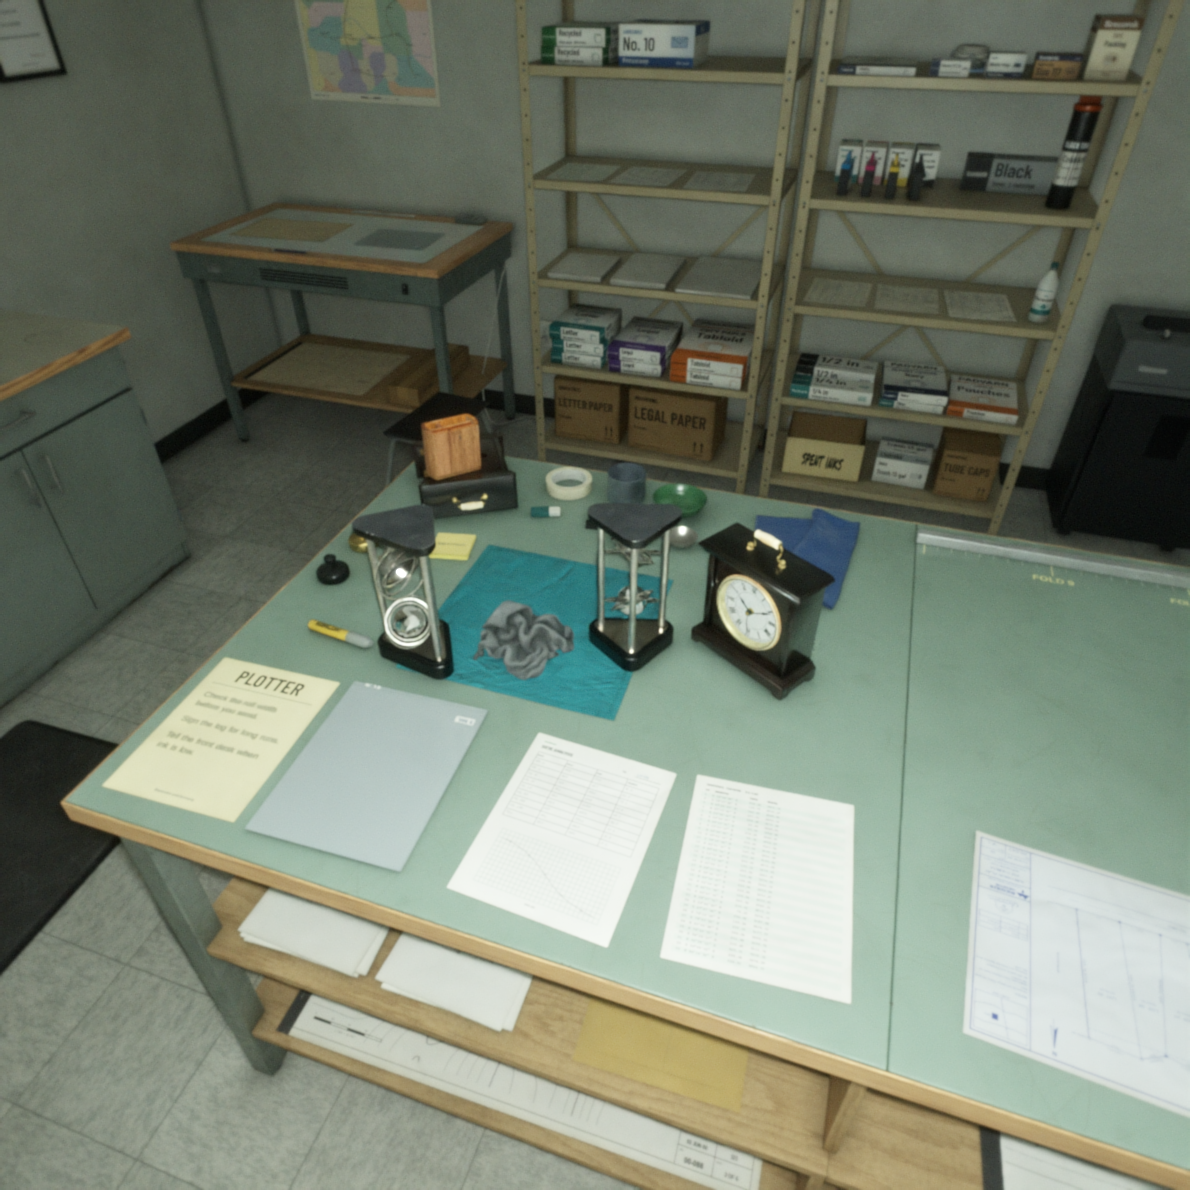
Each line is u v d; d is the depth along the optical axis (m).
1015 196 2.749
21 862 2.098
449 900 1.030
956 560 1.591
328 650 1.398
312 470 3.690
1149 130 2.718
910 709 1.282
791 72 2.552
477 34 3.196
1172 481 2.946
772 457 3.326
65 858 2.107
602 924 1.002
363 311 4.084
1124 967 0.957
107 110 3.164
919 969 0.957
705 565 1.583
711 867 1.064
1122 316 2.902
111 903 2.021
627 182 2.939
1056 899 1.025
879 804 1.141
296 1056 1.739
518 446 3.855
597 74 2.729
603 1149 1.428
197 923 1.367
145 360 3.555
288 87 3.554
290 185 3.817
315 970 1.372
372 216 3.656
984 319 2.829
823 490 3.341
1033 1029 0.903
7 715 2.520
